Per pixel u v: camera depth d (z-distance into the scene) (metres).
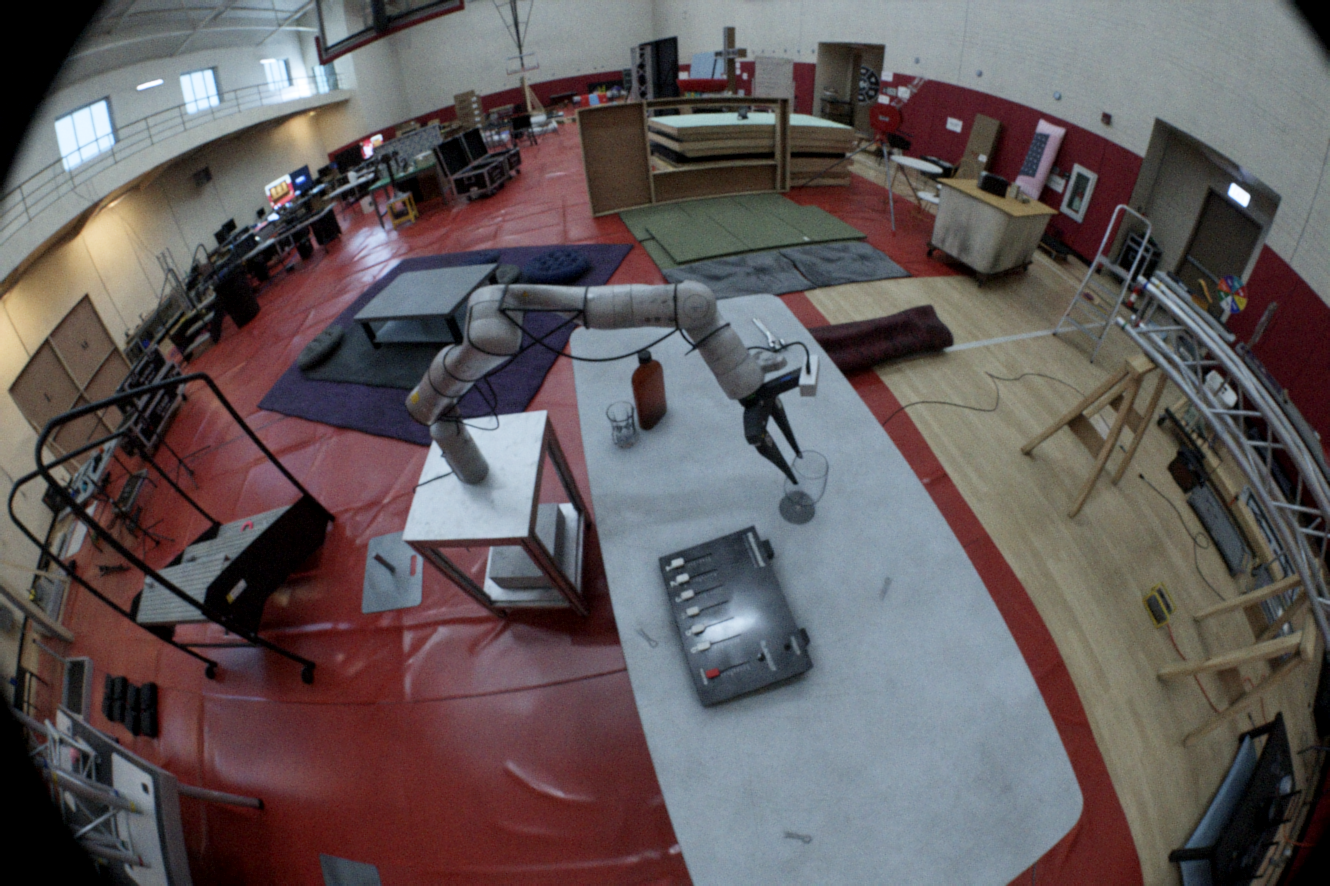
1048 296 3.180
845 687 0.653
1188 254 2.775
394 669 1.250
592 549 1.642
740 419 1.083
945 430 2.022
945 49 4.474
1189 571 1.266
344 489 1.820
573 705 1.238
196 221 5.454
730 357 0.654
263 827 0.581
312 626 1.304
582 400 1.141
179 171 3.970
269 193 6.327
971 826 0.435
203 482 1.811
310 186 8.388
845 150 4.550
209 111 4.197
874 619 0.735
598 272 3.132
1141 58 1.562
